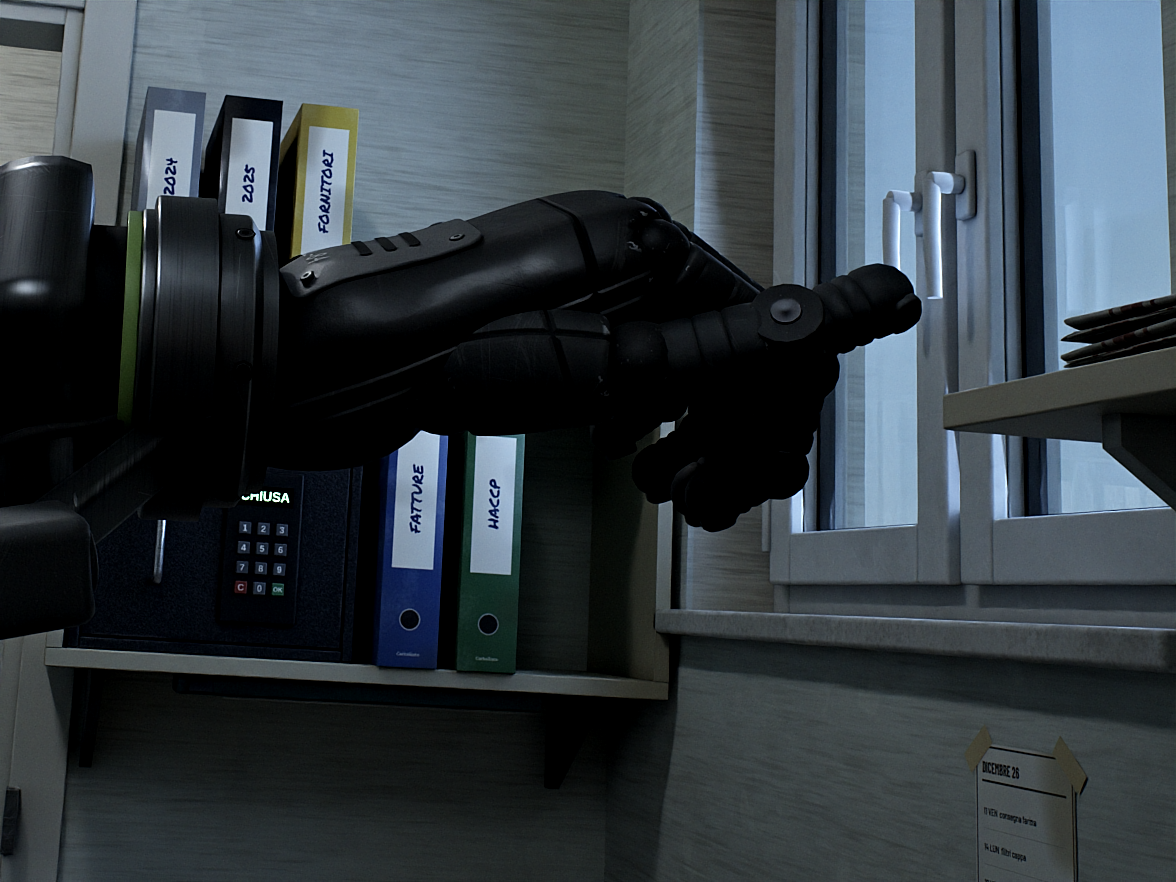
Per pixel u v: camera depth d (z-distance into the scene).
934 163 1.873
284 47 2.581
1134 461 0.945
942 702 1.569
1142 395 0.880
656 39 2.546
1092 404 0.922
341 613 2.171
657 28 2.547
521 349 0.331
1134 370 0.887
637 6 2.651
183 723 2.370
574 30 2.667
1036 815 1.405
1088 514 1.537
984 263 1.751
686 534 2.238
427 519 2.187
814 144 2.259
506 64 2.637
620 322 0.338
